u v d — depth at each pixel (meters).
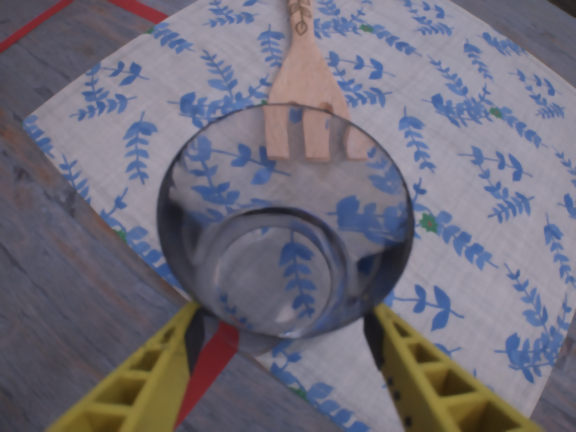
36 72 0.249
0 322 0.170
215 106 0.245
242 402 0.170
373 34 0.296
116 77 0.250
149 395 0.074
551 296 0.208
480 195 0.235
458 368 0.081
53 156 0.217
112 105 0.238
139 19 0.282
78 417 0.064
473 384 0.074
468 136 0.256
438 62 0.290
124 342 0.176
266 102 0.250
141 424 0.066
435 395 0.072
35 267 0.186
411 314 0.197
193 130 0.235
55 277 0.186
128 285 0.189
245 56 0.268
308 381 0.177
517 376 0.184
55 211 0.202
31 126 0.226
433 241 0.217
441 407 0.068
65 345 0.171
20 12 0.282
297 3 0.286
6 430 0.147
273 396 0.173
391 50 0.289
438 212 0.226
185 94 0.247
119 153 0.223
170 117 0.238
